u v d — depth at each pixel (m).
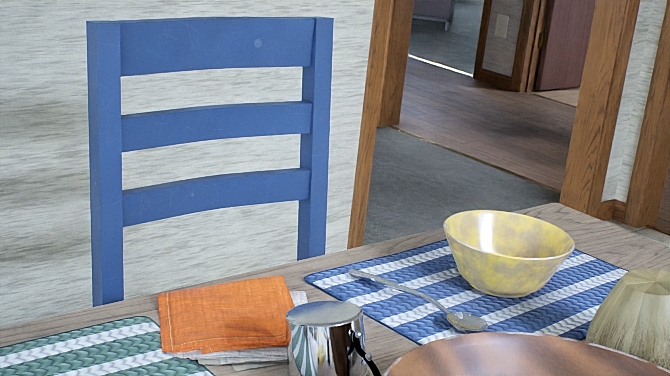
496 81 5.842
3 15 2.050
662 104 3.575
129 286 2.462
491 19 5.823
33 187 2.213
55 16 2.123
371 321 1.045
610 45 3.509
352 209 2.877
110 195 1.441
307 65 1.619
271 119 1.599
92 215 1.460
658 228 3.732
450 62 6.384
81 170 2.277
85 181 2.292
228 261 2.643
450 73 6.056
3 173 2.157
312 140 1.642
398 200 3.742
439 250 1.247
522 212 1.423
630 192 3.710
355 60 2.714
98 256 1.461
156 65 1.461
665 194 4.157
